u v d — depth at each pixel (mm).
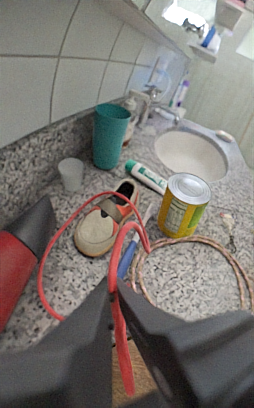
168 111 505
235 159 695
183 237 223
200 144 800
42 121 110
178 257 193
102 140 222
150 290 122
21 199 63
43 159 111
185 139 767
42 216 66
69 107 172
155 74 597
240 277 206
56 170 146
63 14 78
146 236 175
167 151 695
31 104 82
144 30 276
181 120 785
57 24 77
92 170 222
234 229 318
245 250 274
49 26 67
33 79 75
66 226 107
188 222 216
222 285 182
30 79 70
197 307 131
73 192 156
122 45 268
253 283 206
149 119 586
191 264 194
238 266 226
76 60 148
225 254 239
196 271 186
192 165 762
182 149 771
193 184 245
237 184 510
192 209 207
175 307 117
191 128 761
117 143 251
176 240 212
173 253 195
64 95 149
